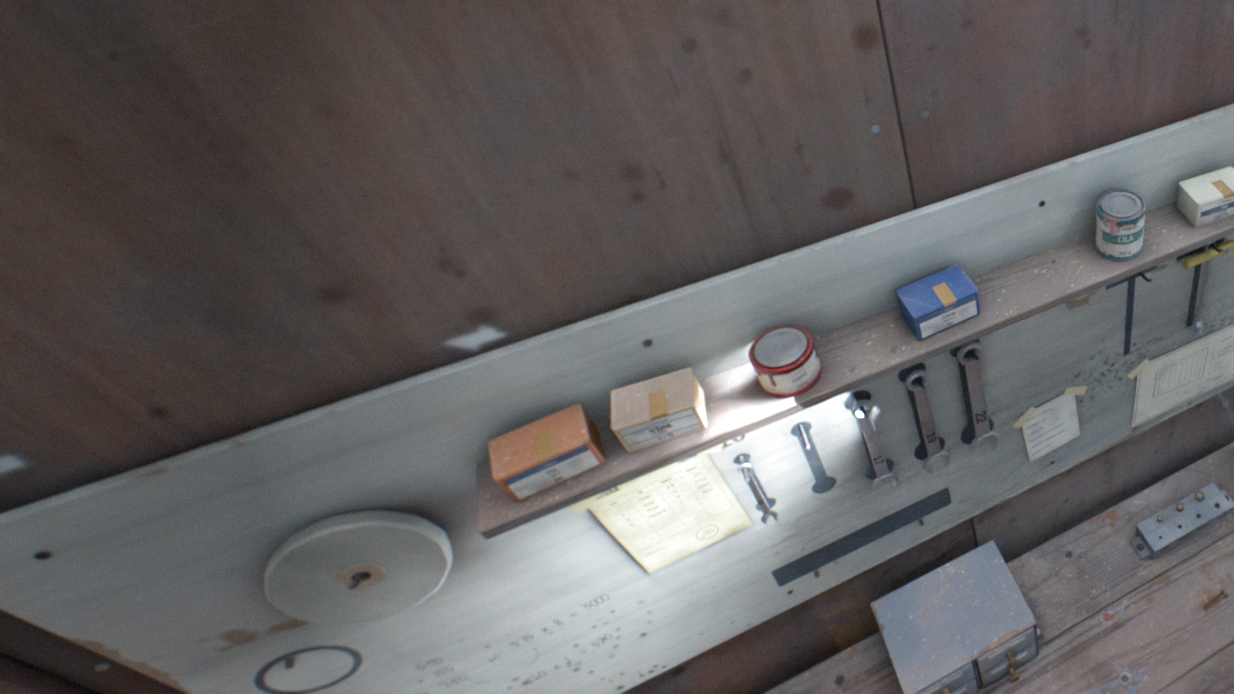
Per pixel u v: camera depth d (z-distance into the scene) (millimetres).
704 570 1170
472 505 893
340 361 746
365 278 714
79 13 526
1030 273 1088
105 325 637
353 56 614
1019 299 1052
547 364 834
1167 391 1560
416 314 756
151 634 791
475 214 729
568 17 672
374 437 785
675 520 1071
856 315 1017
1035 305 1044
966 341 1014
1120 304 1303
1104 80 1021
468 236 737
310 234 671
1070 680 1463
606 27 691
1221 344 1557
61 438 668
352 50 611
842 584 1427
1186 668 1479
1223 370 1629
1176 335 1454
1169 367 1507
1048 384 1336
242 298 674
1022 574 1611
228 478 737
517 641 1060
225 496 746
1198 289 1397
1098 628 1533
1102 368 1393
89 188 582
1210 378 1621
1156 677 1467
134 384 672
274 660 883
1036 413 1367
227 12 563
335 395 763
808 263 928
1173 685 1457
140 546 734
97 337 639
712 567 1175
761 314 938
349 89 625
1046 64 958
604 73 712
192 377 691
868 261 973
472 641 1019
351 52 612
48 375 637
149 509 718
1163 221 1172
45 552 694
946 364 1168
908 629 1385
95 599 742
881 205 959
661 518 1055
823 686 1453
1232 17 1070
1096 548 1652
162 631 795
